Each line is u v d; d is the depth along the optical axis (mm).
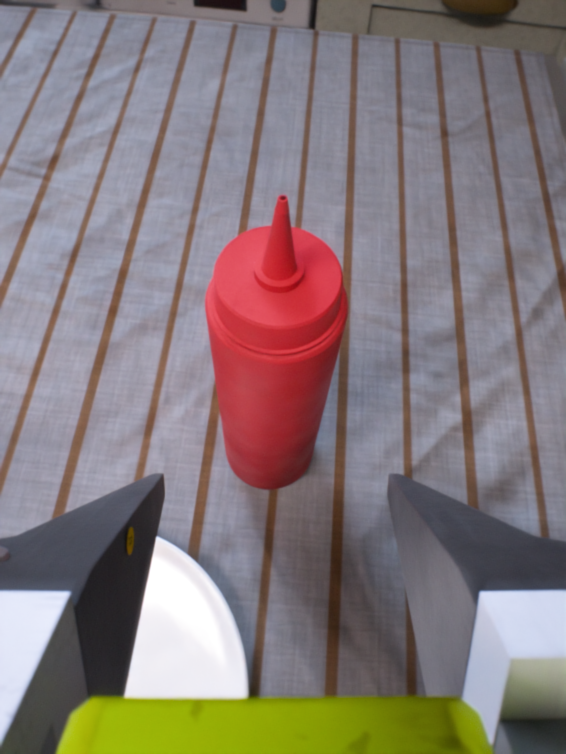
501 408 370
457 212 450
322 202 449
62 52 528
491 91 525
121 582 100
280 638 301
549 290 417
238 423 261
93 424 354
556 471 351
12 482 334
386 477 345
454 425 363
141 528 115
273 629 303
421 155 480
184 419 358
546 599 75
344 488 341
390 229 439
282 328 190
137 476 339
